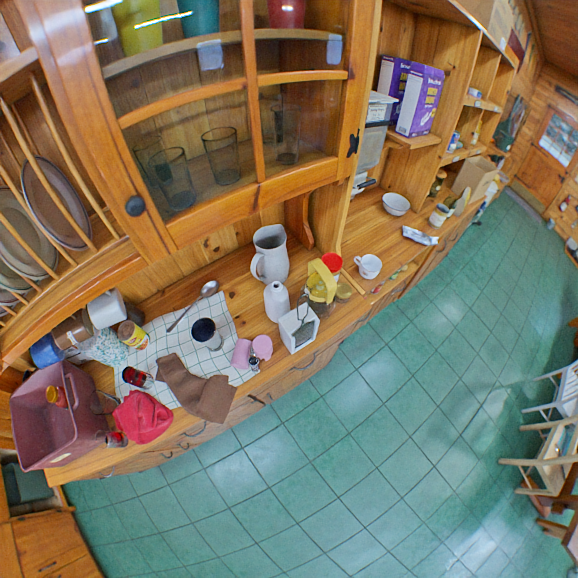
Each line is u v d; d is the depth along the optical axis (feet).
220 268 2.932
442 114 2.226
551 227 8.277
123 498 3.039
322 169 1.474
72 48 0.263
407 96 1.933
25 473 1.795
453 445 3.845
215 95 0.773
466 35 1.162
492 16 0.847
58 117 0.817
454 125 2.184
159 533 2.694
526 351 4.881
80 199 1.299
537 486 2.296
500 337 5.232
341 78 0.993
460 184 3.807
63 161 1.075
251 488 3.609
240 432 4.276
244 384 2.156
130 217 0.934
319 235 2.896
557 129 5.285
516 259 6.938
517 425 3.739
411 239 3.230
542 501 1.895
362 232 3.284
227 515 3.219
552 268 6.749
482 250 7.116
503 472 3.104
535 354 4.779
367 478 3.681
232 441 4.160
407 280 4.721
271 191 1.374
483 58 1.708
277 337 2.433
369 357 5.176
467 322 5.566
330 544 2.838
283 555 2.691
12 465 1.636
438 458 3.733
